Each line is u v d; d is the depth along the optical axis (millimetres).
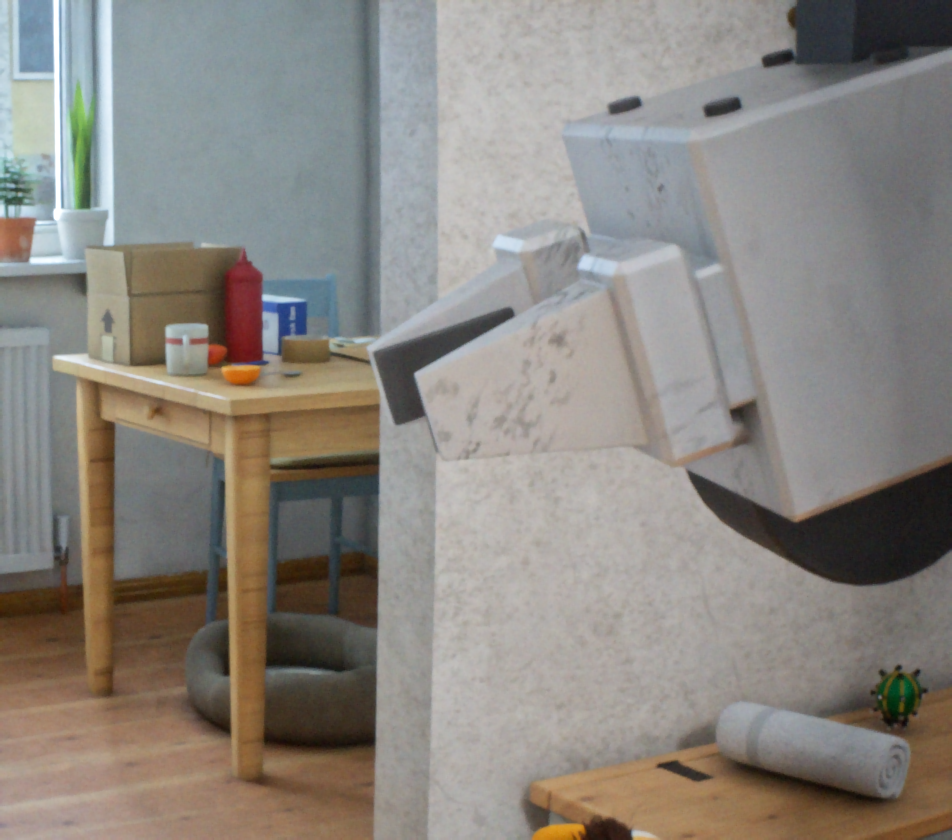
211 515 4992
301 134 5381
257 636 3816
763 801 2304
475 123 2283
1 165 5026
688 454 290
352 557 5614
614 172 323
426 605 2359
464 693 2381
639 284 285
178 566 5391
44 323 5134
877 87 286
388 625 2438
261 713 3845
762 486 302
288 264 5415
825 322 291
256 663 3824
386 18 2336
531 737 2436
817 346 291
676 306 286
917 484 313
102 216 5049
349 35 5405
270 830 3569
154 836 3547
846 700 2676
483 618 2378
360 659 4371
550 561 2411
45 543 5108
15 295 5090
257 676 3829
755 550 2558
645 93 2385
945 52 287
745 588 2559
